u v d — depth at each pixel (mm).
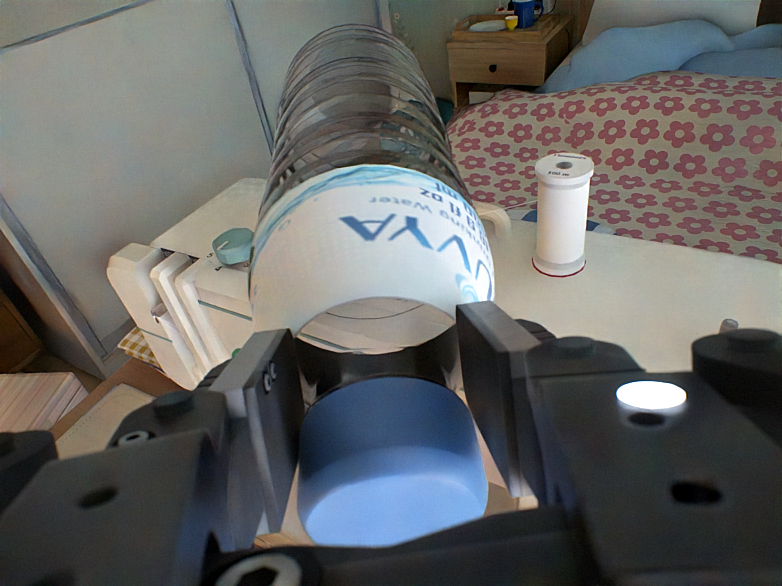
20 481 56
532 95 1423
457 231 119
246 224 348
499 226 292
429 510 90
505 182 1237
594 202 1122
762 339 59
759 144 1101
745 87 1219
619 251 273
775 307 229
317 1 2270
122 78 1590
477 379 95
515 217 877
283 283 113
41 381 1195
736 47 1544
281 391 92
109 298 1709
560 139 1297
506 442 77
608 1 1885
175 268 327
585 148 1259
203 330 334
